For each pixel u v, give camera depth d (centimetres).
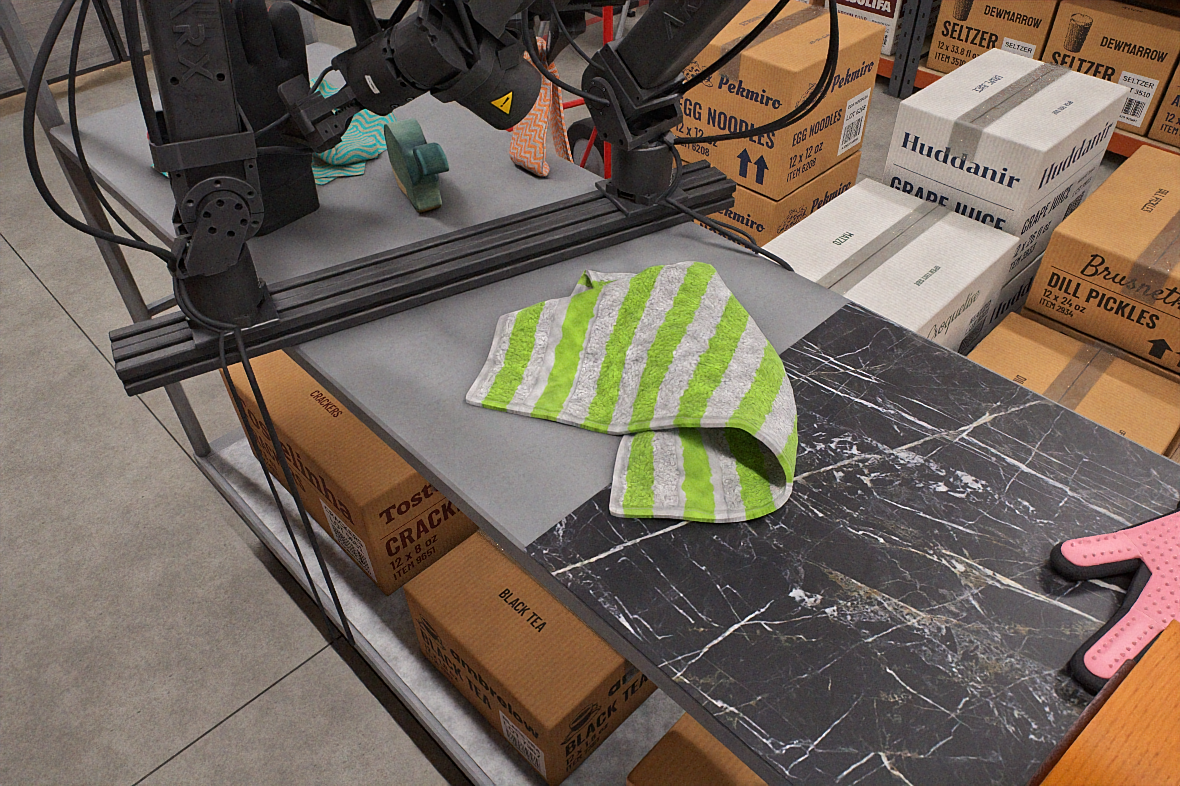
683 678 52.2
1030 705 50.6
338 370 73.7
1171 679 37.5
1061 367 132.4
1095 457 64.9
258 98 82.4
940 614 55.2
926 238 139.4
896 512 61.4
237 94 80.7
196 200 64.5
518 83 71.4
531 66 73.1
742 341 70.3
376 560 123.0
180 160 61.9
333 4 68.6
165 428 189.7
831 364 73.2
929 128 143.7
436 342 76.3
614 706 108.0
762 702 51.0
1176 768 34.9
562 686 100.7
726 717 50.4
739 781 81.5
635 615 55.5
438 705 116.5
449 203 93.7
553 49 91.7
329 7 68.9
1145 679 37.5
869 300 127.4
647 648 53.8
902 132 147.8
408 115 109.9
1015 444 66.1
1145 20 244.5
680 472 62.7
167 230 90.7
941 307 126.4
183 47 58.3
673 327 70.5
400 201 94.2
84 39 322.8
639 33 74.6
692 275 76.6
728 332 70.9
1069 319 138.5
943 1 282.0
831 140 179.5
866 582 57.1
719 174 91.3
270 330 74.1
